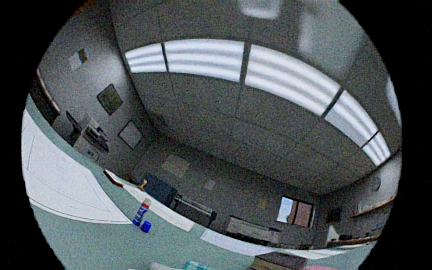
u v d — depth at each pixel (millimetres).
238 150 2614
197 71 1400
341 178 1506
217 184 2974
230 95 1541
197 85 1621
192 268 126
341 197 1564
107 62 1236
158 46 1184
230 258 232
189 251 202
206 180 3034
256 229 1865
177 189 2888
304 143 1536
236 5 516
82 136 949
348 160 1116
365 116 490
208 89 1608
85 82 996
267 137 1872
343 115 783
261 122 1681
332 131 1057
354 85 435
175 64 1405
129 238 125
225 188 2913
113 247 74
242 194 2813
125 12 571
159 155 3432
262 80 1143
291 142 1676
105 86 1484
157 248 149
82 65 746
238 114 1769
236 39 859
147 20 791
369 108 379
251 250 364
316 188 2348
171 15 735
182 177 3072
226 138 2442
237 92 1450
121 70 1658
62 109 696
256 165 2808
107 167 2154
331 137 1129
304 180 2342
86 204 104
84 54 648
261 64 989
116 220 148
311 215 2331
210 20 746
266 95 1285
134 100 2410
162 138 3782
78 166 182
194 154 3457
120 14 576
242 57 1015
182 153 3474
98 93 1394
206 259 188
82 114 1194
